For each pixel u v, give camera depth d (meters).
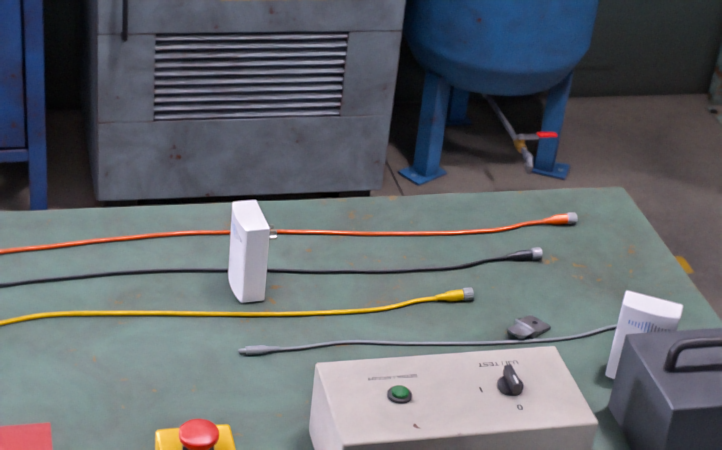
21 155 3.253
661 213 3.676
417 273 1.800
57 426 1.492
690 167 3.902
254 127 3.286
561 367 1.506
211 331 1.656
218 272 1.759
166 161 3.282
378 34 3.227
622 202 2.001
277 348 1.630
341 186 3.432
